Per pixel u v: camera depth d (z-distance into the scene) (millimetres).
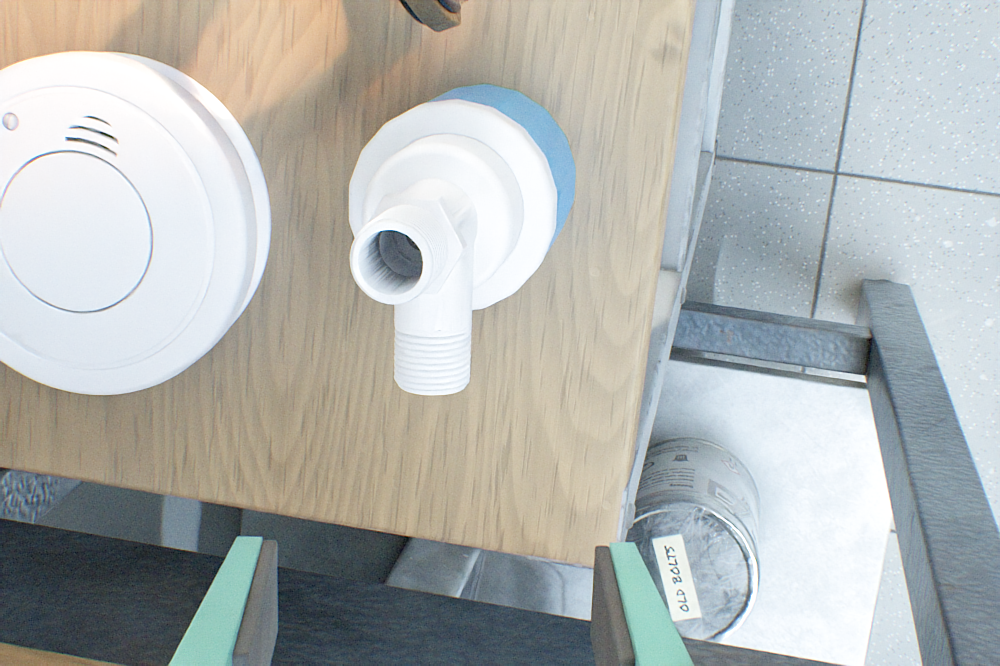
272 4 486
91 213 474
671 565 1035
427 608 629
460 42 479
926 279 1290
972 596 687
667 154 478
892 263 1292
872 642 1379
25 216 478
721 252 1312
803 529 1153
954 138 1258
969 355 1301
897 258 1290
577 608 1198
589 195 485
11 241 482
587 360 499
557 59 476
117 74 466
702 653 617
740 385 1132
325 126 493
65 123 470
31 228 479
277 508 530
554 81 477
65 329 487
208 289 479
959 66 1243
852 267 1298
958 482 829
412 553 1133
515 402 506
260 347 516
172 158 469
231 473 529
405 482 520
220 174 469
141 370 489
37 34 500
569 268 492
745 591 1032
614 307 493
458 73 482
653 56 471
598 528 513
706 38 780
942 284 1289
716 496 1049
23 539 649
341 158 495
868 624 1163
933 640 680
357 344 510
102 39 497
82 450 536
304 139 495
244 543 210
